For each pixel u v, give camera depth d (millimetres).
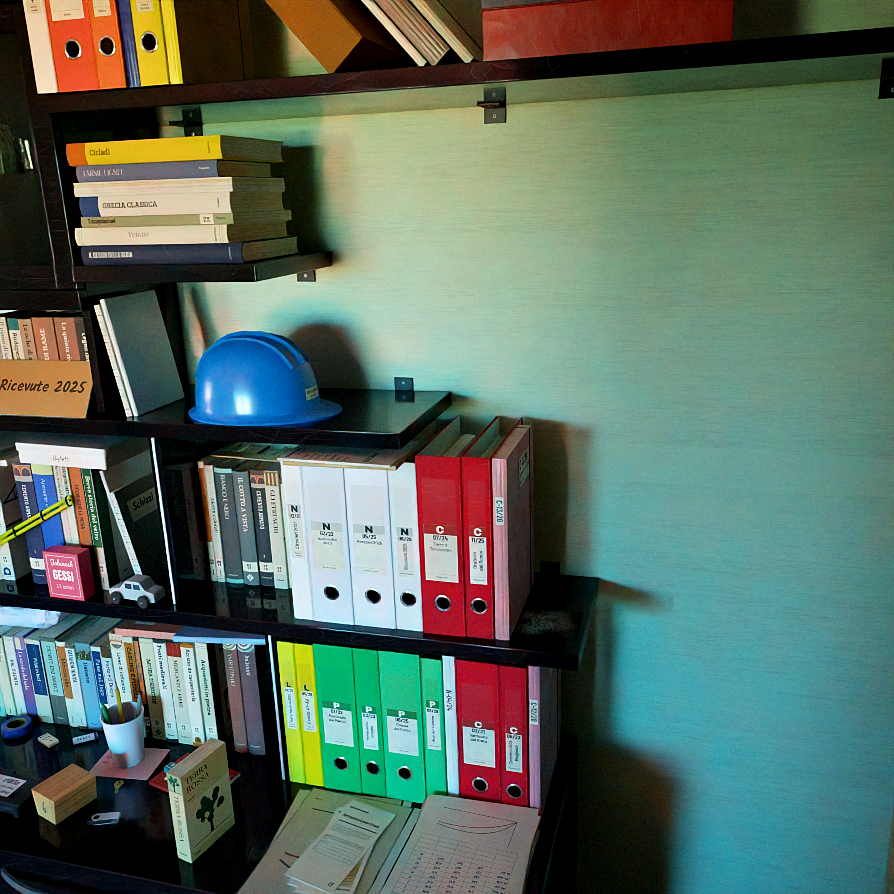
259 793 1706
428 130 1596
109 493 1728
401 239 1667
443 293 1674
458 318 1679
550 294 1617
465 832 1530
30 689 1955
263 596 1716
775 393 1556
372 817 1618
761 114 1439
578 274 1593
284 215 1596
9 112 1817
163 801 1694
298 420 1516
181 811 1507
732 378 1569
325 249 1715
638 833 1890
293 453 1505
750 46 1137
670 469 1647
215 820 1576
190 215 1440
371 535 1526
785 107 1427
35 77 1418
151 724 1887
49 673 1928
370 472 1492
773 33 1403
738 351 1553
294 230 1722
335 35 1308
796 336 1519
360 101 1410
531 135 1548
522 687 1526
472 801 1608
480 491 1445
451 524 1475
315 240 1716
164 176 1433
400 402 1644
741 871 1846
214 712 1829
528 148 1556
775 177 1459
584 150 1531
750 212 1485
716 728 1770
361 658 1607
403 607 1551
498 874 1433
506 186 1585
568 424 1677
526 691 1526
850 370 1511
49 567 1730
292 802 1677
